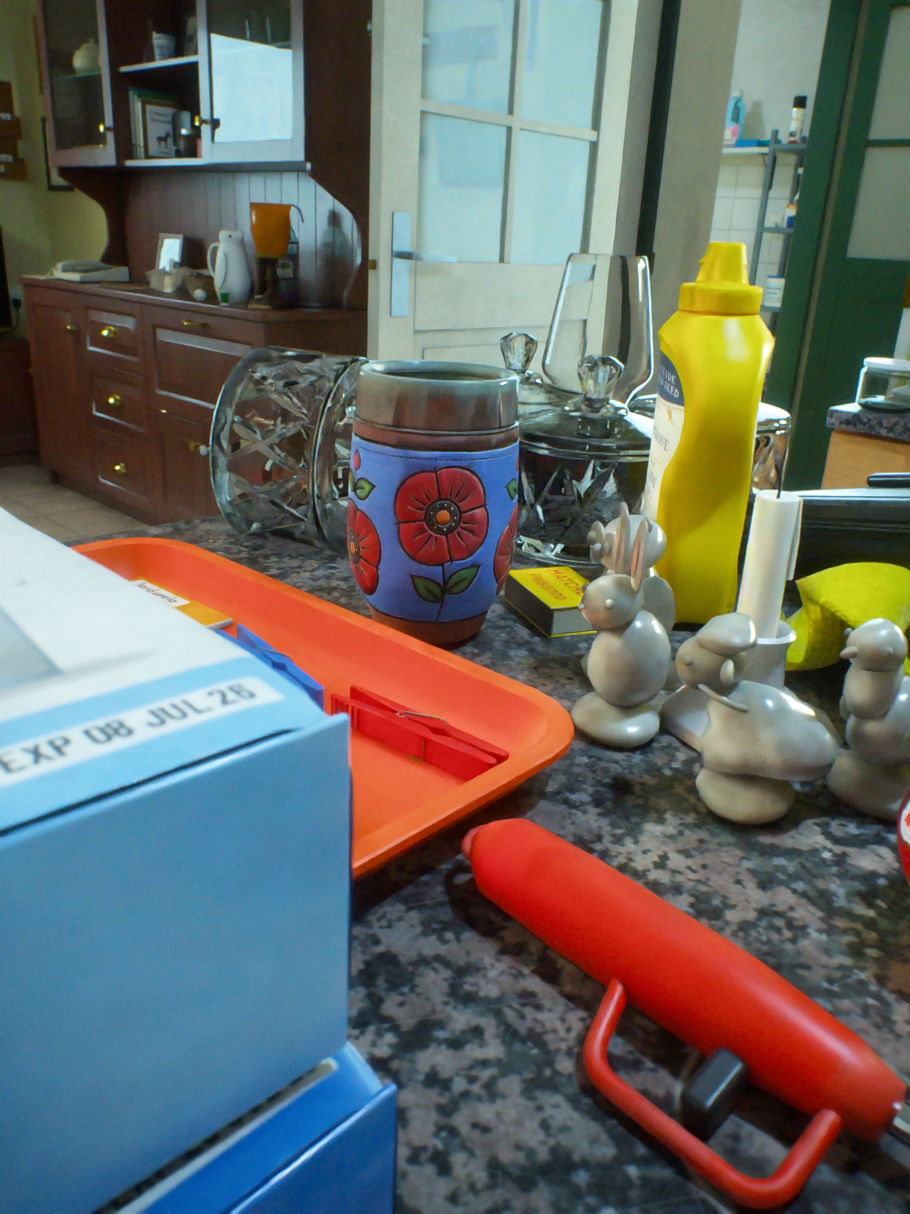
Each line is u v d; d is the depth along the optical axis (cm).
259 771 12.1
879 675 32.5
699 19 284.0
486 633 48.7
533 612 50.0
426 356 209.1
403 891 29.2
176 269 328.0
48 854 10.4
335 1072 15.1
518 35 201.3
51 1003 11.0
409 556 43.4
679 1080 23.1
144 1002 11.9
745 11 460.8
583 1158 21.0
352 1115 14.5
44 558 17.9
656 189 253.8
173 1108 12.8
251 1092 13.8
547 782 35.5
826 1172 21.0
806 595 42.5
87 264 372.9
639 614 37.8
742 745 32.9
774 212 471.9
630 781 35.9
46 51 361.9
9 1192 11.3
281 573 55.6
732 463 47.4
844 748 39.2
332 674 42.5
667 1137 21.0
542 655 46.5
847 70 360.4
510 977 26.0
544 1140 21.3
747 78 467.3
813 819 34.1
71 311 361.3
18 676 13.2
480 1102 22.2
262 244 285.7
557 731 34.2
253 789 12.2
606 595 36.5
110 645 14.4
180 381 317.9
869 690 32.7
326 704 39.8
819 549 54.2
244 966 13.0
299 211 311.2
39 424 405.1
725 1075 21.7
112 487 370.4
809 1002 22.6
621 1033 24.4
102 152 349.6
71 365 372.0
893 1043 24.5
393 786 34.2
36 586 16.5
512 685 37.6
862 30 355.8
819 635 41.5
